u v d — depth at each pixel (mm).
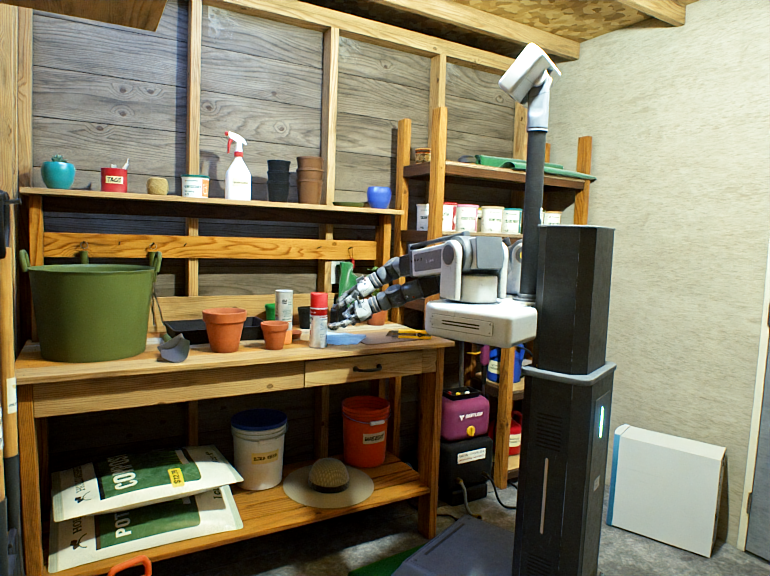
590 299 1347
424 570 1587
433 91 2739
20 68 1805
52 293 1532
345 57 2515
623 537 2257
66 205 1884
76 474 1758
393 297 1823
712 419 2280
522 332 1311
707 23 2270
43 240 1874
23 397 1431
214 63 2217
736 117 2177
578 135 2899
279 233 2430
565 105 2974
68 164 1804
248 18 2270
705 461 2097
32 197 1787
